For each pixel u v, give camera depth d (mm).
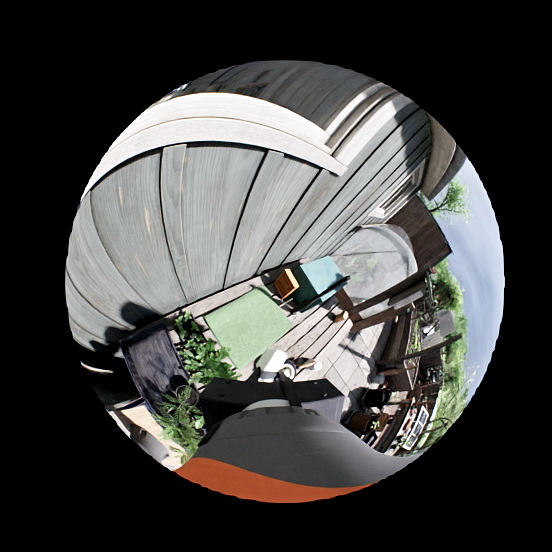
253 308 691
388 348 2165
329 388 118
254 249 577
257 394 106
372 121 163
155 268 290
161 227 216
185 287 463
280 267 991
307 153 254
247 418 50
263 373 199
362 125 186
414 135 184
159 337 418
